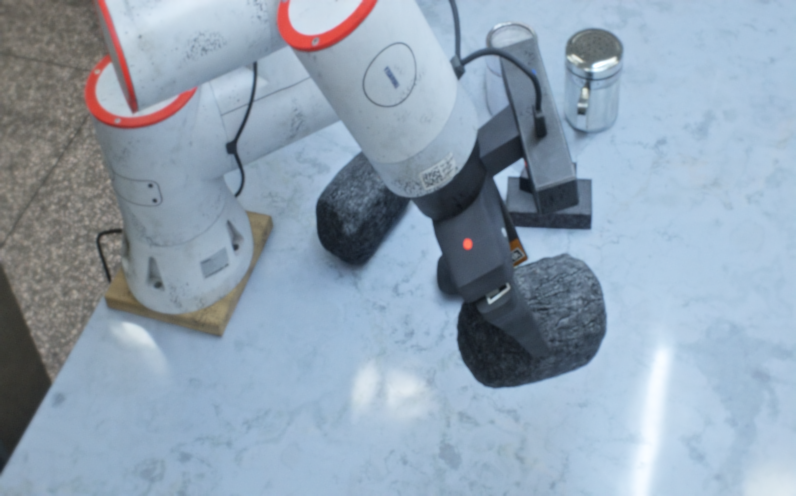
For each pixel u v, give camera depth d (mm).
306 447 1060
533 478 1021
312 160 1313
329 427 1073
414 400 1086
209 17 699
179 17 692
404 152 699
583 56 1260
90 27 2948
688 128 1302
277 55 1066
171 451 1068
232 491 1035
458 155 718
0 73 2849
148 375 1128
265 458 1056
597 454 1033
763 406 1053
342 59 641
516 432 1054
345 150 1320
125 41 681
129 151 1036
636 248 1190
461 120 714
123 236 1164
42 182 2578
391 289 1178
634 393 1072
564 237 1207
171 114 1024
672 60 1381
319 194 1276
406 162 705
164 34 690
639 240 1197
